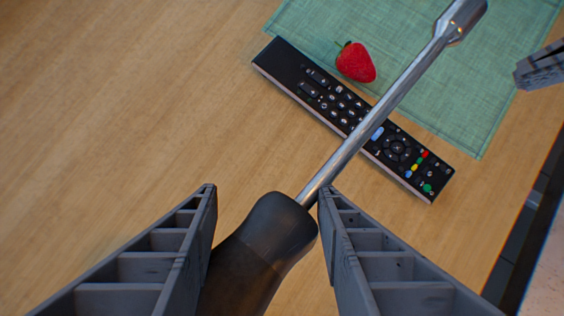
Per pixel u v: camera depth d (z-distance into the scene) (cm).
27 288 42.6
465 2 20.0
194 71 50.5
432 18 54.1
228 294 14.9
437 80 51.5
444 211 46.9
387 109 18.6
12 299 42.3
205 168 47.1
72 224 44.7
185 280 11.4
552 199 57.4
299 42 52.1
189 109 49.0
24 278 42.9
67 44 50.7
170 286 10.0
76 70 49.8
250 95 49.9
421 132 49.5
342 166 17.8
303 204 17.1
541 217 57.7
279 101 49.8
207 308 14.6
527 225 135.6
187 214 14.5
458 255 45.6
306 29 52.7
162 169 46.8
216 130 48.4
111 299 10.0
